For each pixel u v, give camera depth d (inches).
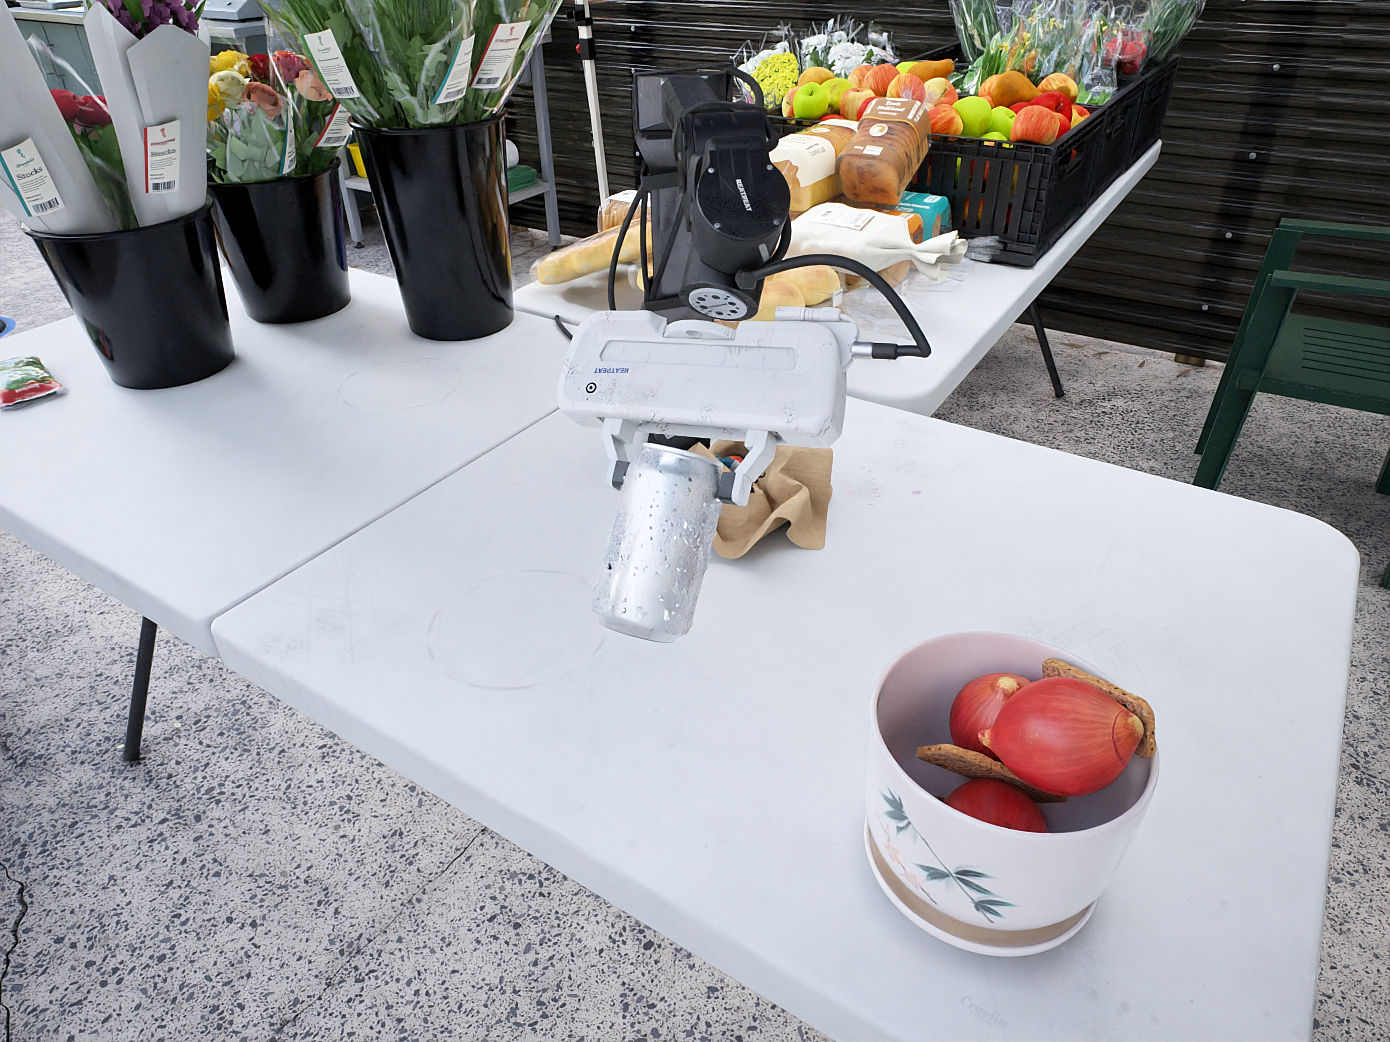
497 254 54.87
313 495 42.11
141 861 60.08
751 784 28.12
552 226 158.17
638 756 29.10
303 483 42.99
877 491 41.65
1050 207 65.94
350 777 65.55
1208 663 32.16
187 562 38.00
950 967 23.26
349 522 40.25
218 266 51.80
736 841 26.44
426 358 54.39
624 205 65.97
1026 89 69.68
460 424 47.54
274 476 43.55
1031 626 33.90
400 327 58.37
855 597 35.45
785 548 38.16
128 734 66.14
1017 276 64.24
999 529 39.04
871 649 33.02
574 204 163.30
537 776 28.50
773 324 23.60
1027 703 21.65
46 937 55.77
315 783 65.15
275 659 33.09
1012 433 105.17
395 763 30.85
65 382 52.44
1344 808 62.04
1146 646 32.92
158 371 50.80
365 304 61.76
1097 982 22.88
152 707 71.55
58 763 67.04
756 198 22.35
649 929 55.59
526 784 28.25
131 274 47.32
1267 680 31.43
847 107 68.99
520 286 147.09
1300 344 84.08
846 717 30.33
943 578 36.34
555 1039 50.34
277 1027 51.11
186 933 55.85
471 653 33.17
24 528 41.54
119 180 49.47
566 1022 51.09
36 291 148.66
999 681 23.89
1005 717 22.09
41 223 45.22
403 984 53.02
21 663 75.92
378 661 32.90
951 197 66.04
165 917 56.75
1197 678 31.56
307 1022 51.31
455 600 35.68
